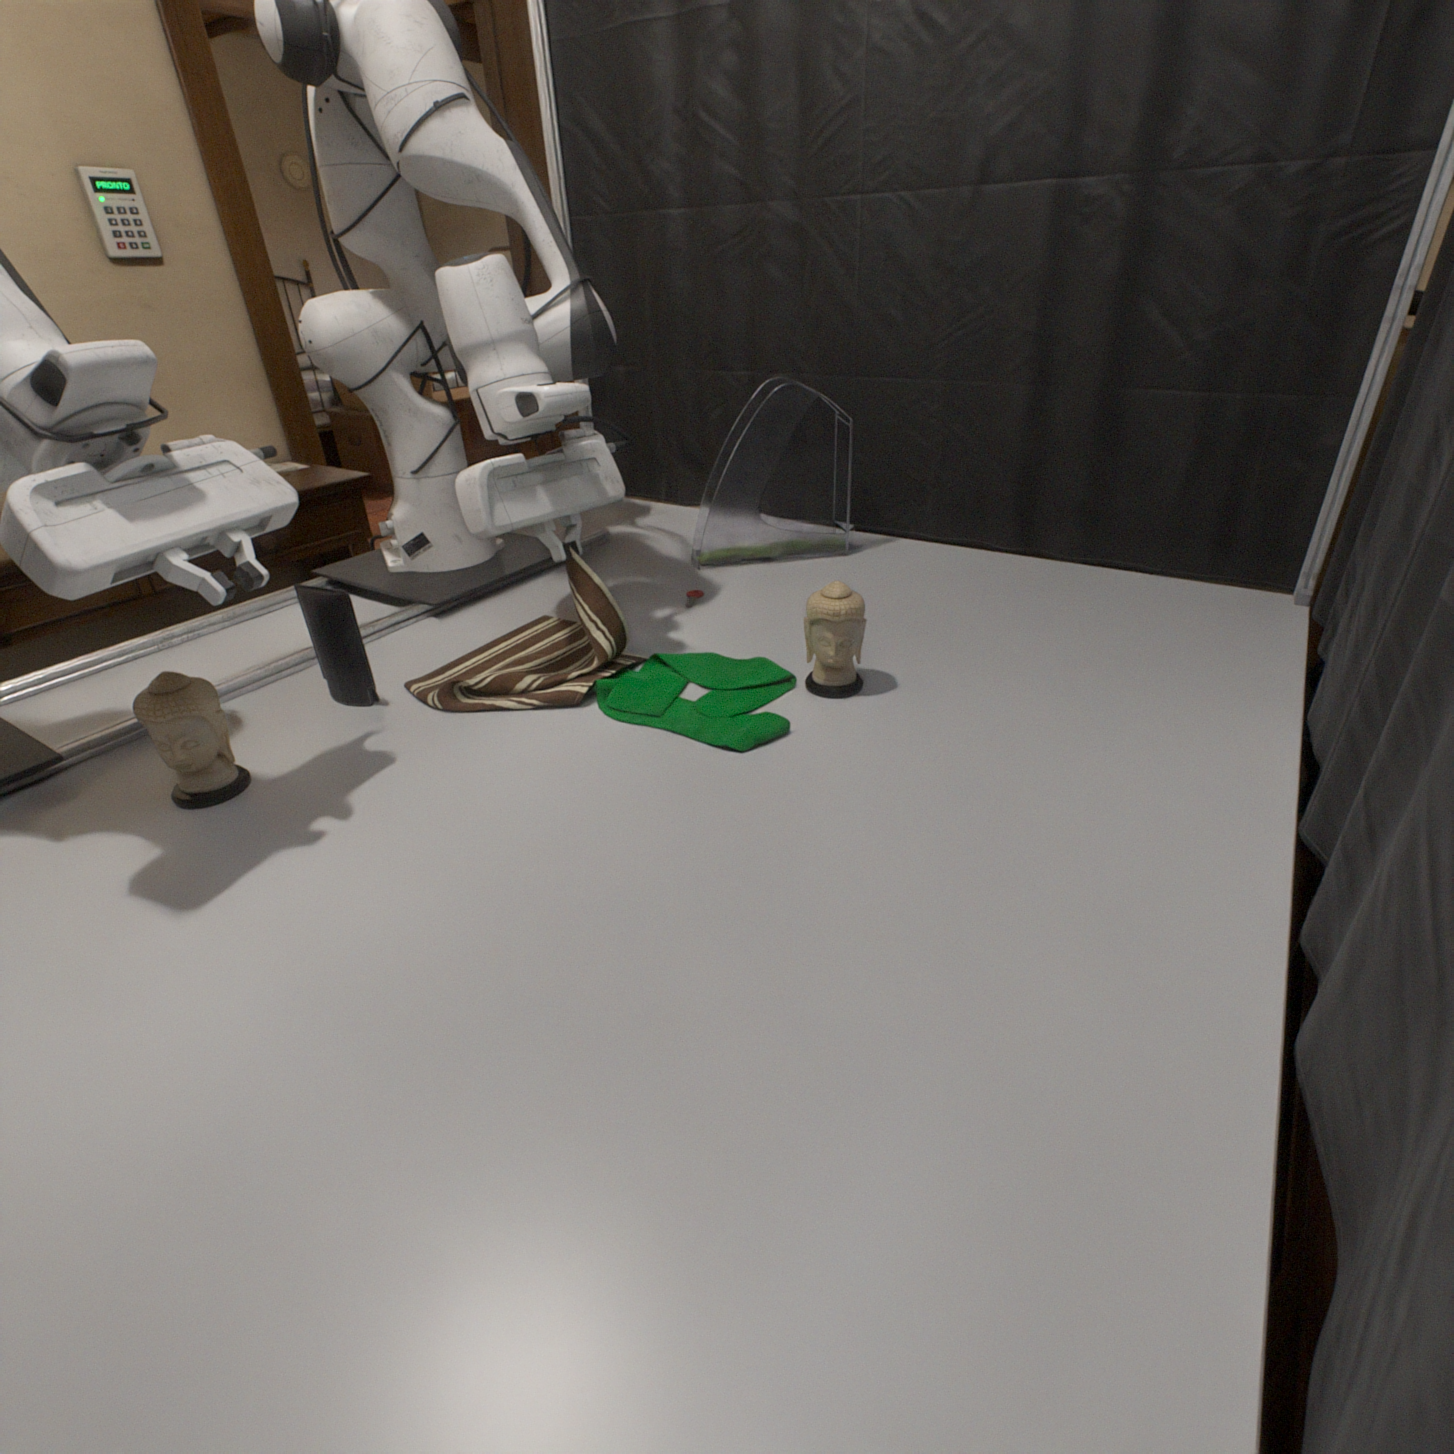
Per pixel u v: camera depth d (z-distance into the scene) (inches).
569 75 53.83
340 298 41.11
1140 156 39.34
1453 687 16.43
